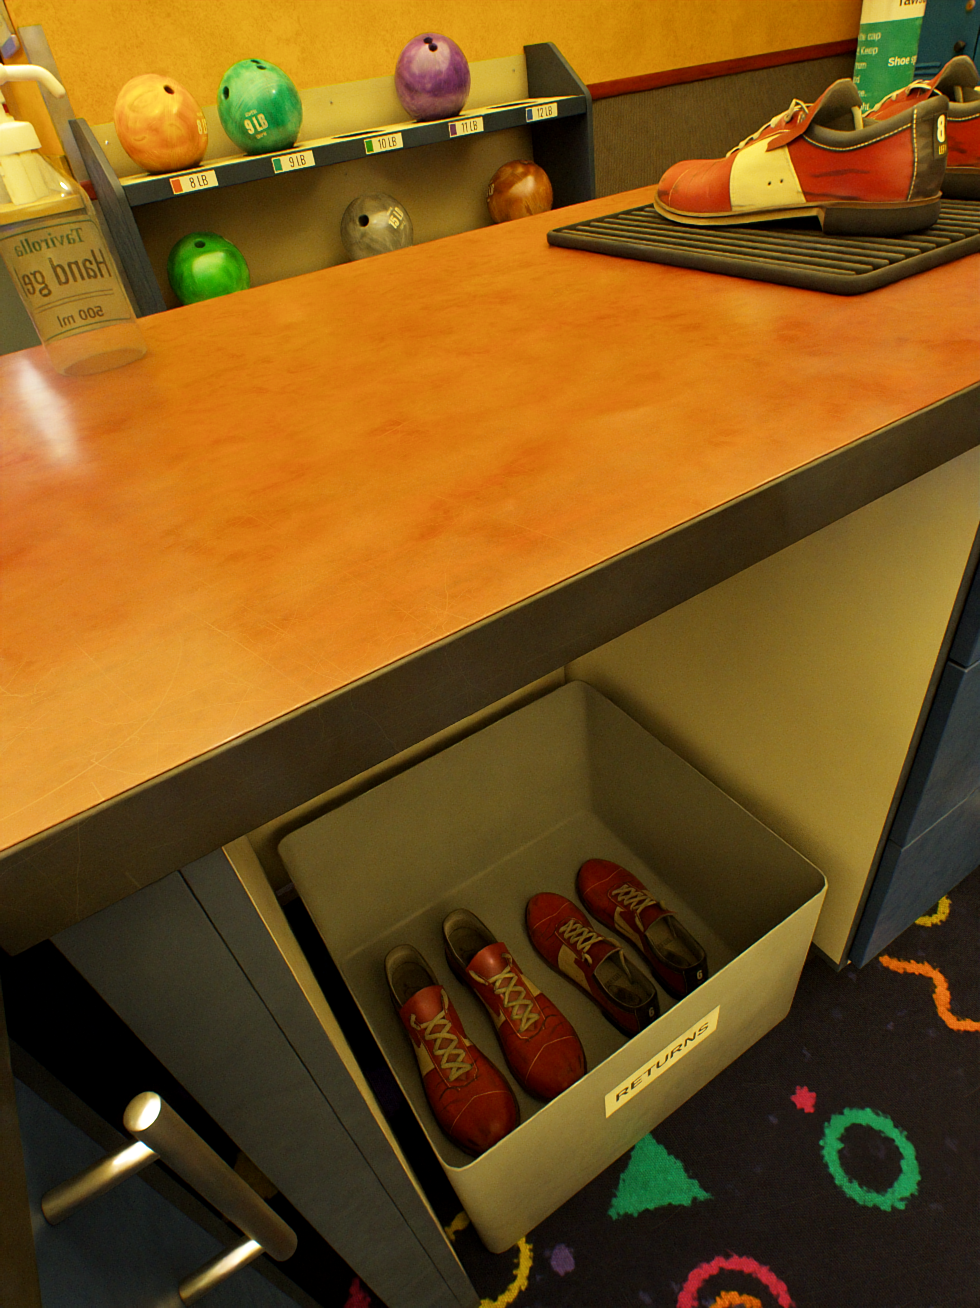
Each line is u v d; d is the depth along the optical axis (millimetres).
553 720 1167
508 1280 835
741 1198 867
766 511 333
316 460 405
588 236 716
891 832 782
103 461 444
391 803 1059
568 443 382
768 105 2969
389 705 267
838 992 1035
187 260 1968
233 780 246
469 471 371
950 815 815
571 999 1070
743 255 602
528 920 1146
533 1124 697
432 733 286
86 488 415
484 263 724
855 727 747
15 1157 183
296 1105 431
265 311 683
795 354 440
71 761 242
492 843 1232
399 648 267
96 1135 351
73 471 437
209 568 328
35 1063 326
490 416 423
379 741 273
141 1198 309
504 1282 834
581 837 1284
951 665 637
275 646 277
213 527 359
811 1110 928
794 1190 866
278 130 1913
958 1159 869
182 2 1882
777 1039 998
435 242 836
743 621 822
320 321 631
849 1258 812
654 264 643
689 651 930
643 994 1038
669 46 2631
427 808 1105
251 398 498
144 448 452
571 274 650
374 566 312
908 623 642
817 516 356
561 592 287
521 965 1119
